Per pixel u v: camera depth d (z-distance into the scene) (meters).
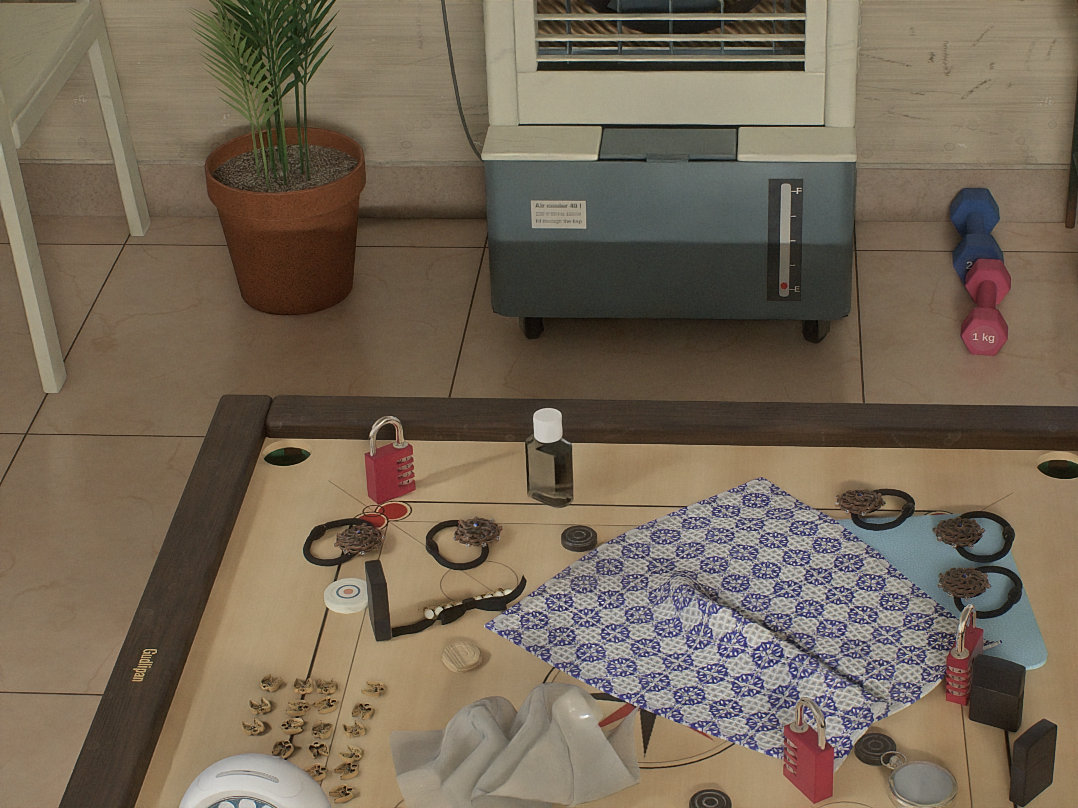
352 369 3.641
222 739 1.819
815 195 3.457
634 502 2.081
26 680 2.996
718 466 2.126
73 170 4.090
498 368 3.628
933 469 2.109
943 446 2.137
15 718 2.931
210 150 4.058
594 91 3.516
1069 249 3.895
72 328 3.786
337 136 3.833
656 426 2.155
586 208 3.501
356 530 2.032
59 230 4.090
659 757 1.782
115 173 4.085
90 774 1.759
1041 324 3.684
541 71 3.511
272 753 1.796
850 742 1.775
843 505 2.038
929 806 1.707
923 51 3.855
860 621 1.908
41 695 2.969
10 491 3.378
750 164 3.442
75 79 4.013
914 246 3.924
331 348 3.700
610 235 3.520
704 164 3.448
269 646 1.919
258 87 3.607
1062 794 1.729
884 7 3.823
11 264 3.986
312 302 3.785
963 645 1.794
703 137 3.493
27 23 3.756
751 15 3.440
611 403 2.190
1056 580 1.958
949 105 3.899
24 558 3.231
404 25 3.911
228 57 3.583
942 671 1.839
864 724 1.788
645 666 1.874
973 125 3.913
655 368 3.611
